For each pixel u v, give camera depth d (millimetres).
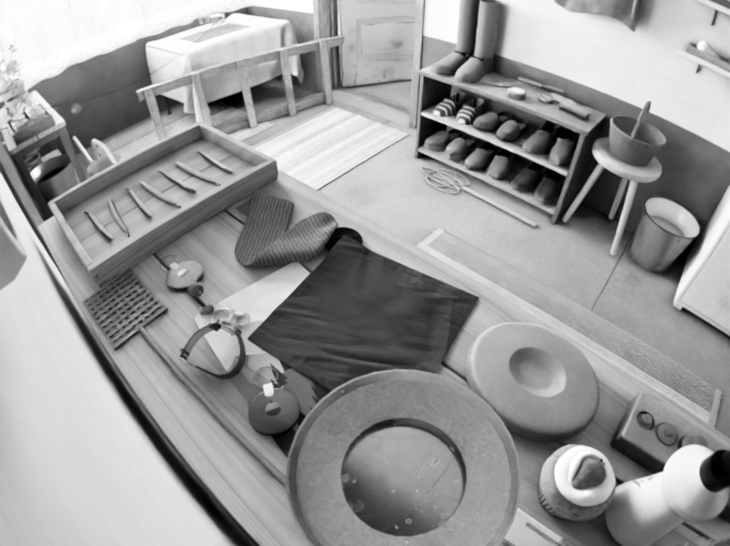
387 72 2967
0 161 639
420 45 2125
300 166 2205
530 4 1611
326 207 680
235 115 2667
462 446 296
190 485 440
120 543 122
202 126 808
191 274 565
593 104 1709
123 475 204
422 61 2197
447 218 1925
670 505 259
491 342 467
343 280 569
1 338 152
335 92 2889
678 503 252
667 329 1496
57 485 109
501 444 292
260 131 2493
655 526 288
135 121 2675
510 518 249
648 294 1624
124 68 2389
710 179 1500
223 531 371
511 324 486
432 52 2118
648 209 1713
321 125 2535
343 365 477
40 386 170
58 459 128
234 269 583
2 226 113
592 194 1981
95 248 601
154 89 2029
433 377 326
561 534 348
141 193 701
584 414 405
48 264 681
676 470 267
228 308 523
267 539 348
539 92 1790
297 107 2660
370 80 2973
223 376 451
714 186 1501
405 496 279
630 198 1588
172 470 404
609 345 1443
